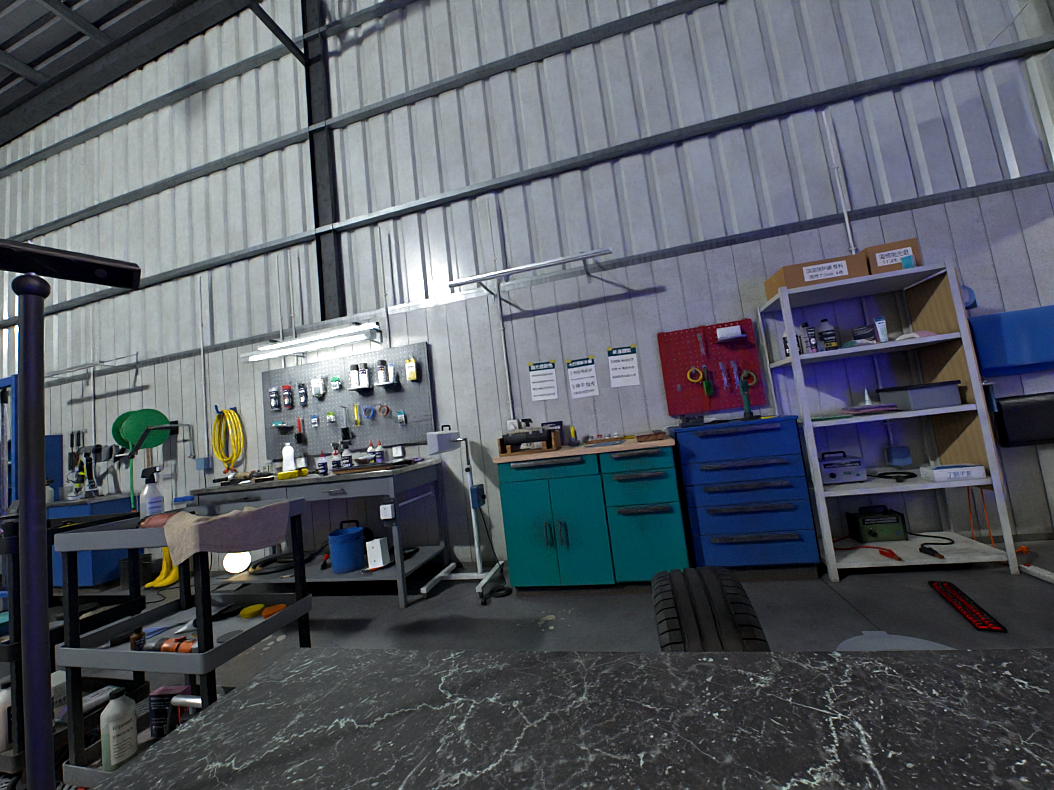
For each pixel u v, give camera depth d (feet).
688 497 7.879
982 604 5.876
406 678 1.874
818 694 1.452
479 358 10.800
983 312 8.174
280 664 2.127
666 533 7.569
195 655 3.715
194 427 13.071
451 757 1.375
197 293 13.745
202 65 14.448
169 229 14.269
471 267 11.305
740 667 1.661
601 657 1.857
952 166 8.675
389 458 11.269
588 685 1.670
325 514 11.664
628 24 10.459
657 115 10.307
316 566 9.987
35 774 1.184
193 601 5.463
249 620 4.763
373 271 12.084
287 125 13.240
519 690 1.692
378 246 12.193
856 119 9.190
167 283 14.125
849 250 8.816
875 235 8.735
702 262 9.578
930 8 8.946
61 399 14.755
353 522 10.655
